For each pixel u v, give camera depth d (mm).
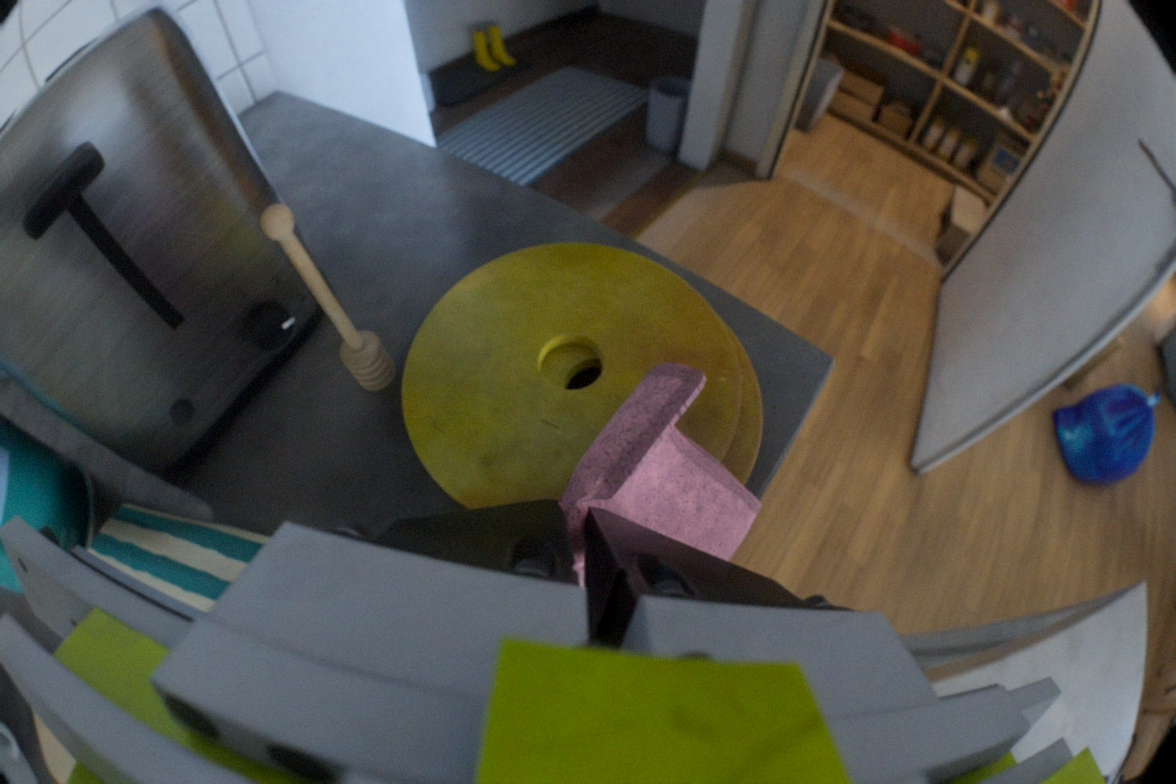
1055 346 649
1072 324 602
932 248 1579
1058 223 715
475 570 58
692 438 185
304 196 301
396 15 462
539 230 276
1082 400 1104
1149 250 359
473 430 187
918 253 1557
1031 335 756
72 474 180
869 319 1389
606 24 2550
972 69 1366
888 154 1902
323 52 425
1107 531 990
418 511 197
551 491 175
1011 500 1084
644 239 1532
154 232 129
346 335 192
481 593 54
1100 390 1029
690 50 2355
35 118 63
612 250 233
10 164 61
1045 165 805
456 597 53
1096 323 520
